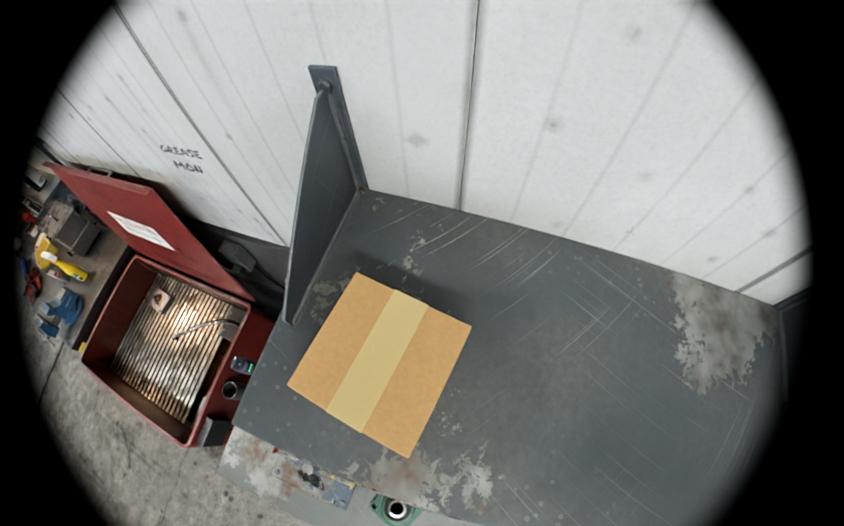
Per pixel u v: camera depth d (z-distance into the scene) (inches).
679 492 9.31
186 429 38.58
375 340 10.95
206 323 40.58
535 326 12.89
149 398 41.56
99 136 20.84
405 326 11.11
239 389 38.32
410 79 9.96
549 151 10.71
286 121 13.70
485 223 15.24
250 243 32.69
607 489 9.83
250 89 12.35
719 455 9.65
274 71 11.13
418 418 9.75
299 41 9.62
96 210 35.51
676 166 8.97
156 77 12.83
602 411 11.16
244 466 31.42
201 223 32.27
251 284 55.23
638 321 12.63
